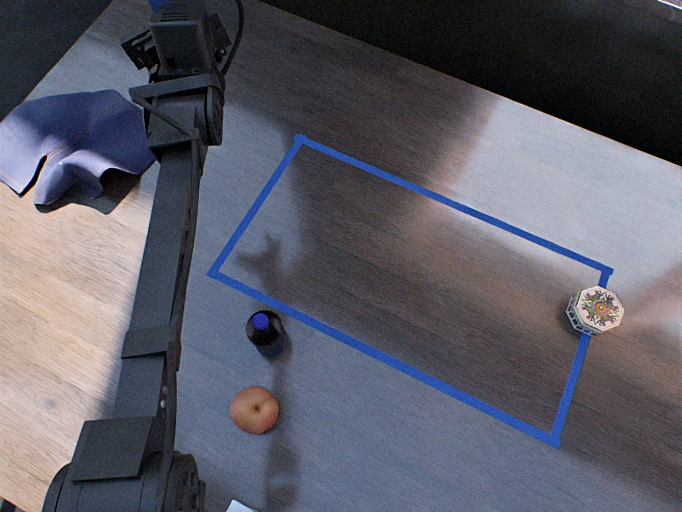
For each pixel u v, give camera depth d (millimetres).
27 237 995
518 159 1075
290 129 1096
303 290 962
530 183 1054
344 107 1119
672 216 1030
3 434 861
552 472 850
